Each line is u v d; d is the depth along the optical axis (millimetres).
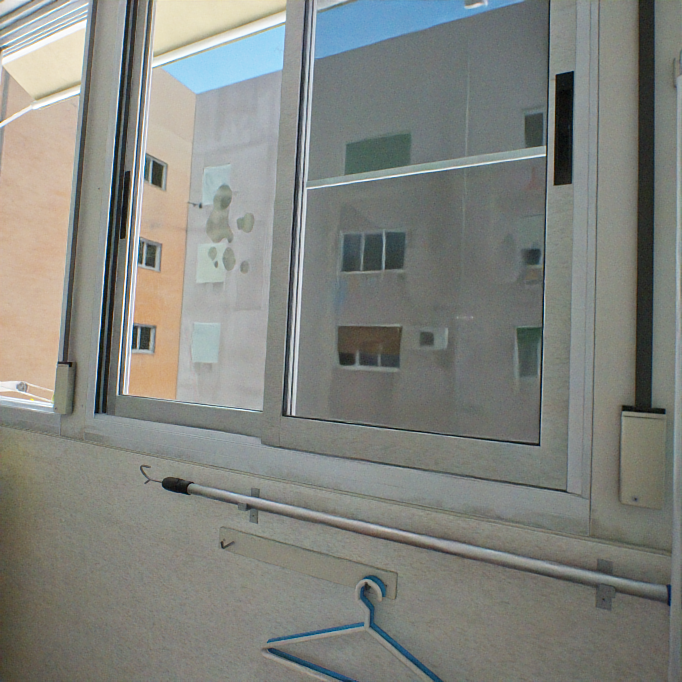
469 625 723
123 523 1085
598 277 684
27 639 1222
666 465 632
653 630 617
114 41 1239
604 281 681
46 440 1238
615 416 663
